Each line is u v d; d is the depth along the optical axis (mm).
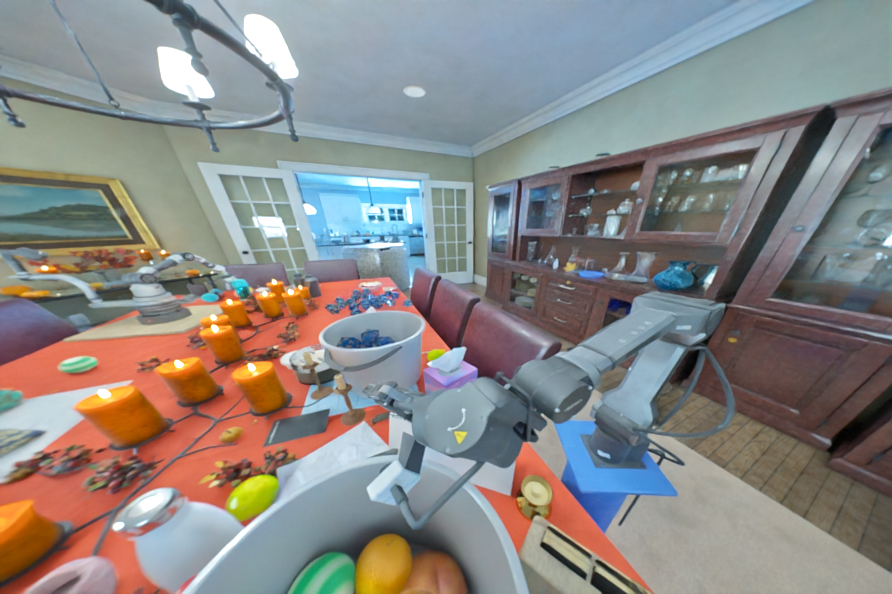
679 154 1395
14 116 716
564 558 274
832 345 1102
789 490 1016
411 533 360
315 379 678
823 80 1150
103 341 1040
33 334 1019
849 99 917
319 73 1822
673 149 1414
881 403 1215
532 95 2154
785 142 1081
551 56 1651
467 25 1388
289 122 834
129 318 1254
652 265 1932
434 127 2859
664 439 1252
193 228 2645
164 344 1011
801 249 1112
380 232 8144
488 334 832
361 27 1398
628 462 467
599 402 461
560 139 2409
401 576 277
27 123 1751
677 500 978
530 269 2541
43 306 1903
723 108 1440
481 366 851
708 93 1478
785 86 1242
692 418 1391
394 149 3259
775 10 1207
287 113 820
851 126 943
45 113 1807
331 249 4407
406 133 3044
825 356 1121
